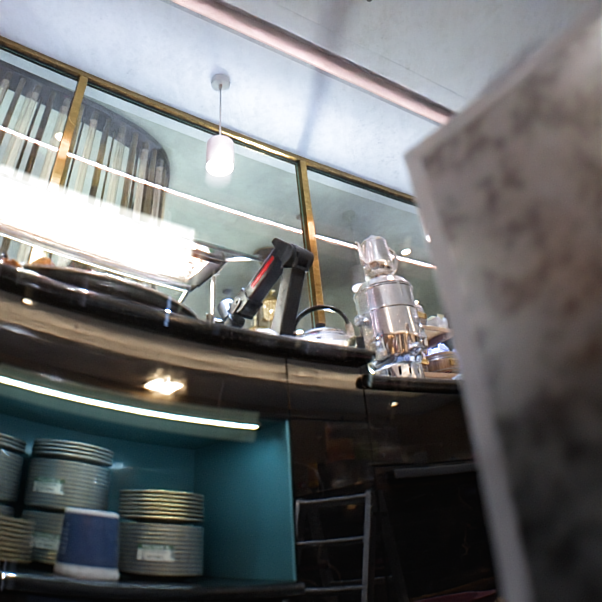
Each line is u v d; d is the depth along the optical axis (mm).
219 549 860
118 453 1053
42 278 889
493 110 482
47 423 1017
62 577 543
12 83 2568
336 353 1068
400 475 885
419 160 529
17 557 568
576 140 389
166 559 679
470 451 1026
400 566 737
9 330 817
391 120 2712
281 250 1494
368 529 787
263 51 2441
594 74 403
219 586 606
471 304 389
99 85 2533
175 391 878
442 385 1129
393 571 725
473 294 393
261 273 1539
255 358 1010
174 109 2648
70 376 809
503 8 2324
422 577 728
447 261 434
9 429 979
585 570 191
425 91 2632
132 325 944
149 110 2628
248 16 2510
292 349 1035
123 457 1050
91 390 816
